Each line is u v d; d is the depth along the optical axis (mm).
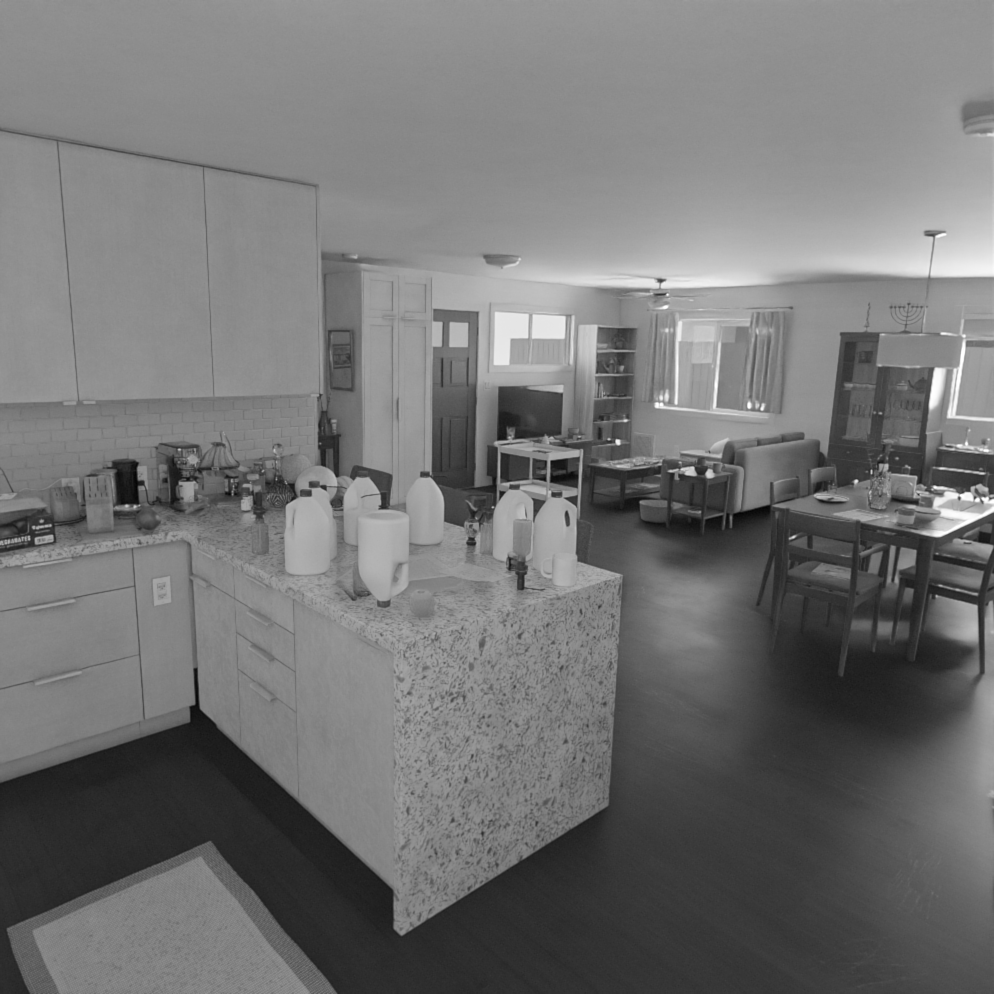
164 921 2220
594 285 9400
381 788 2225
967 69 1938
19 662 2801
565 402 9812
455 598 2377
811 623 4787
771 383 8730
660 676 3963
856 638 4557
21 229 2824
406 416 7318
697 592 5333
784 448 7677
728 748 3268
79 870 2427
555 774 2580
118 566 2988
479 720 2274
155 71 2110
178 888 2354
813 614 4951
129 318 3129
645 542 6650
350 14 1705
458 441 8669
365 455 7057
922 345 4484
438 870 2257
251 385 3538
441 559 2795
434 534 2975
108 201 3007
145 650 3115
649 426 10133
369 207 4215
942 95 2139
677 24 1713
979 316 7198
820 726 3480
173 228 3191
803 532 4059
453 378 8468
